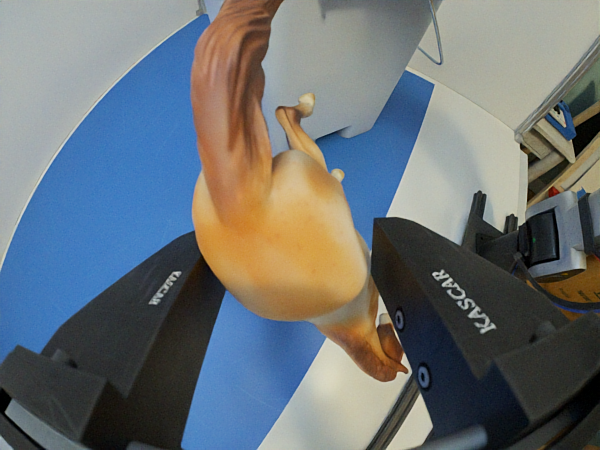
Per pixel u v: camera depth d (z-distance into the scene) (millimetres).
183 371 52
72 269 329
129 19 400
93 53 373
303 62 215
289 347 317
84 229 355
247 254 64
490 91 435
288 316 78
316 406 290
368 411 288
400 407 273
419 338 56
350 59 237
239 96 51
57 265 328
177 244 84
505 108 442
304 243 64
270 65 206
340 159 412
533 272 214
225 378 297
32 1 137
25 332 272
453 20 348
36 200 368
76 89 386
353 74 264
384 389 299
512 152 448
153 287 61
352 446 268
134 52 484
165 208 374
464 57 407
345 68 248
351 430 277
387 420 276
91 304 52
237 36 51
